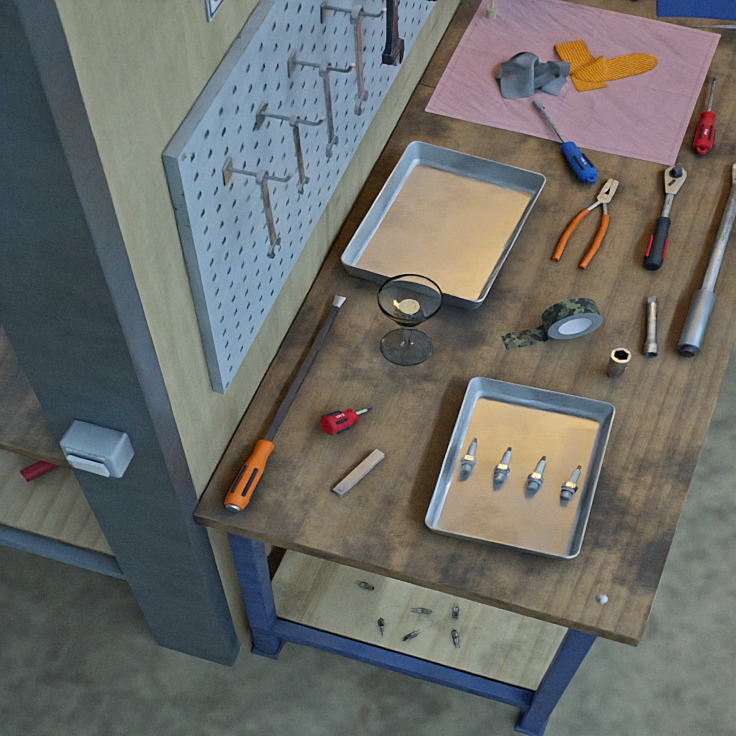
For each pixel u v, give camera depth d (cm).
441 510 208.9
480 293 230.7
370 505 209.8
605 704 282.2
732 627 291.3
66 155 121.0
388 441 215.8
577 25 265.3
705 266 234.5
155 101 137.2
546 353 224.8
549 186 243.8
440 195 242.1
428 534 207.2
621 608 201.0
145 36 129.1
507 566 204.5
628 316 228.8
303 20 168.5
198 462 202.6
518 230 232.4
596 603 201.4
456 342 225.9
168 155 143.5
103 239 136.1
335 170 211.8
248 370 211.8
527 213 234.3
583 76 256.6
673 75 258.3
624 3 268.7
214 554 234.3
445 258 234.6
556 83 255.6
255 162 170.3
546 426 216.9
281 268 201.2
